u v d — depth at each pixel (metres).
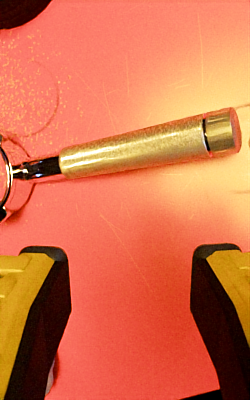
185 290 0.276
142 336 0.285
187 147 0.225
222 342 0.083
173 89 0.273
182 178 0.274
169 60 0.272
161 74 0.274
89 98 0.287
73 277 0.295
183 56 0.270
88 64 0.286
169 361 0.281
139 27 0.276
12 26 0.297
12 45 0.299
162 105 0.275
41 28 0.293
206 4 0.265
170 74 0.273
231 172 0.266
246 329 0.076
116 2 0.279
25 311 0.083
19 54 0.298
